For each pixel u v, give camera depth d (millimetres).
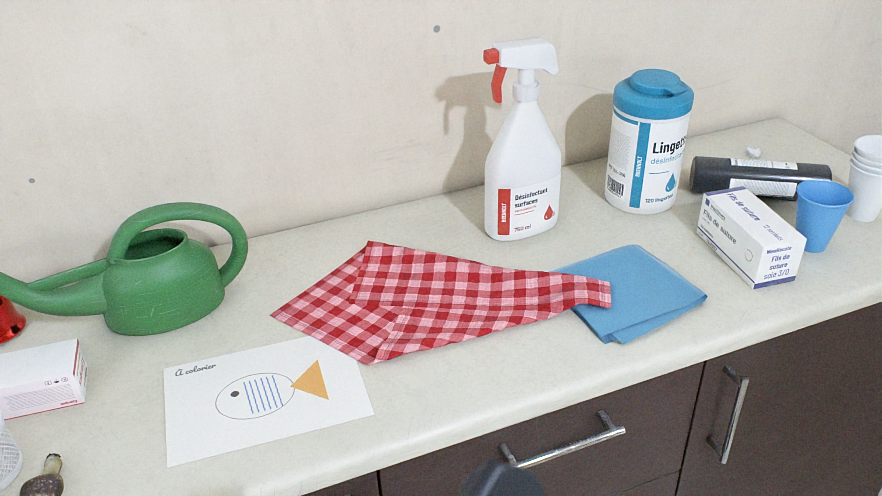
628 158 1088
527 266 1032
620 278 994
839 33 1339
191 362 892
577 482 985
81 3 868
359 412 823
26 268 1005
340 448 785
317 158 1082
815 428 1154
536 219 1074
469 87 1115
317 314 958
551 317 946
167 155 998
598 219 1123
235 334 932
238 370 879
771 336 943
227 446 789
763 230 975
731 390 1010
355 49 1019
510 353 895
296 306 971
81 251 1021
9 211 958
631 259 1026
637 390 930
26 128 915
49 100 909
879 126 1511
